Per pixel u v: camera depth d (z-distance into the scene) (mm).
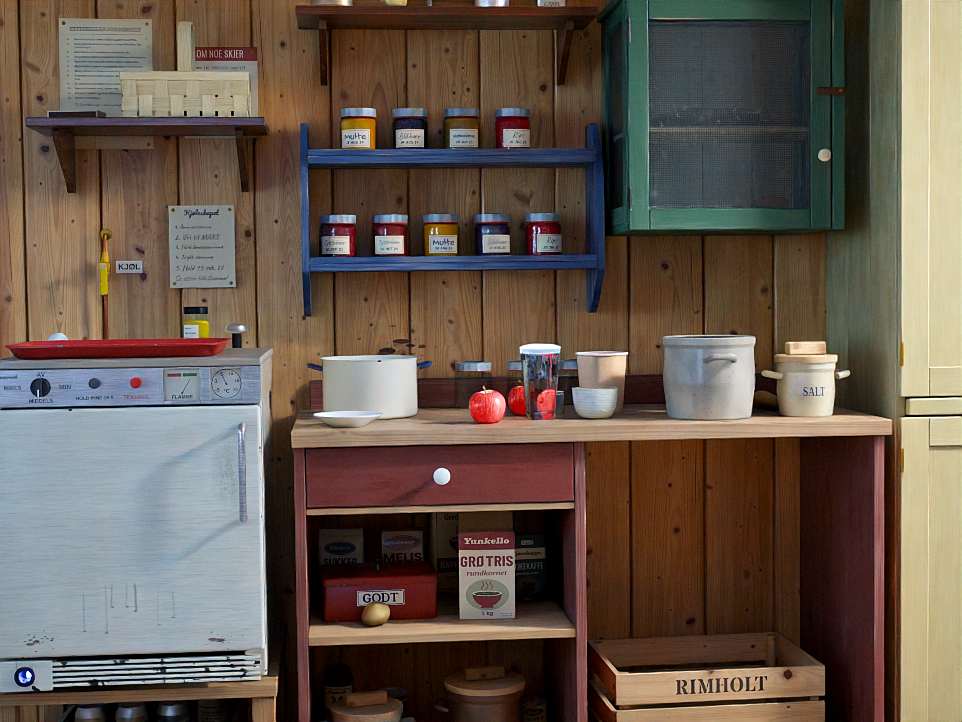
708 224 3253
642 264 3578
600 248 3393
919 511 3168
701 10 3230
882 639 3134
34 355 2941
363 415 3143
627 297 3589
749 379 3140
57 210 3450
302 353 3515
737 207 3265
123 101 3245
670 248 3582
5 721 2940
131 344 2942
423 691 3579
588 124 3492
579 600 3072
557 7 3331
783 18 3247
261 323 3503
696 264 3593
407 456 3027
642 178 3235
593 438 3039
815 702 3229
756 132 3261
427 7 3305
